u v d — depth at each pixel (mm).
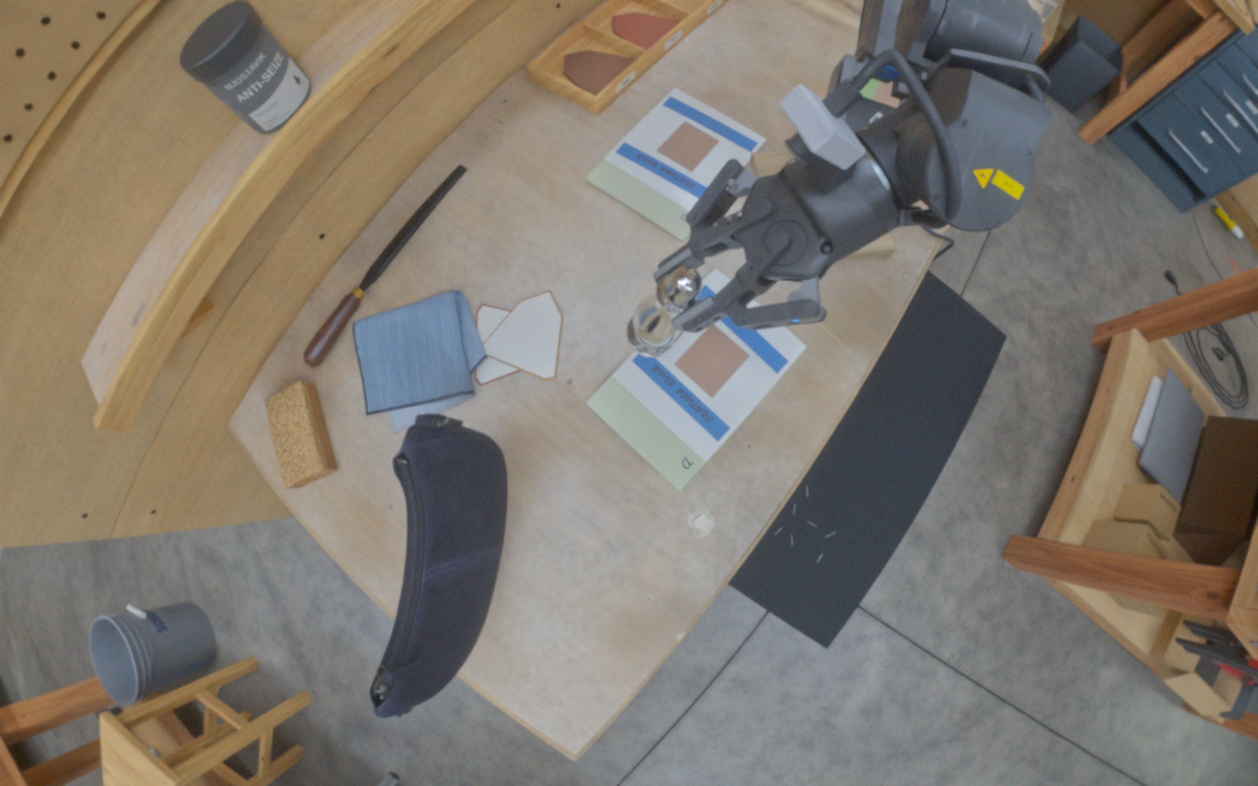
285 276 444
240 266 379
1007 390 1312
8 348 180
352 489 448
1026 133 161
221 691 1104
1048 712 1097
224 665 1126
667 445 453
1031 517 1234
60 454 254
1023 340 1344
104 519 327
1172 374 1040
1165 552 805
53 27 113
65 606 1115
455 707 1138
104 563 1171
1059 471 1260
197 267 260
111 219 229
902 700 1135
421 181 516
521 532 442
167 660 909
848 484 1254
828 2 578
